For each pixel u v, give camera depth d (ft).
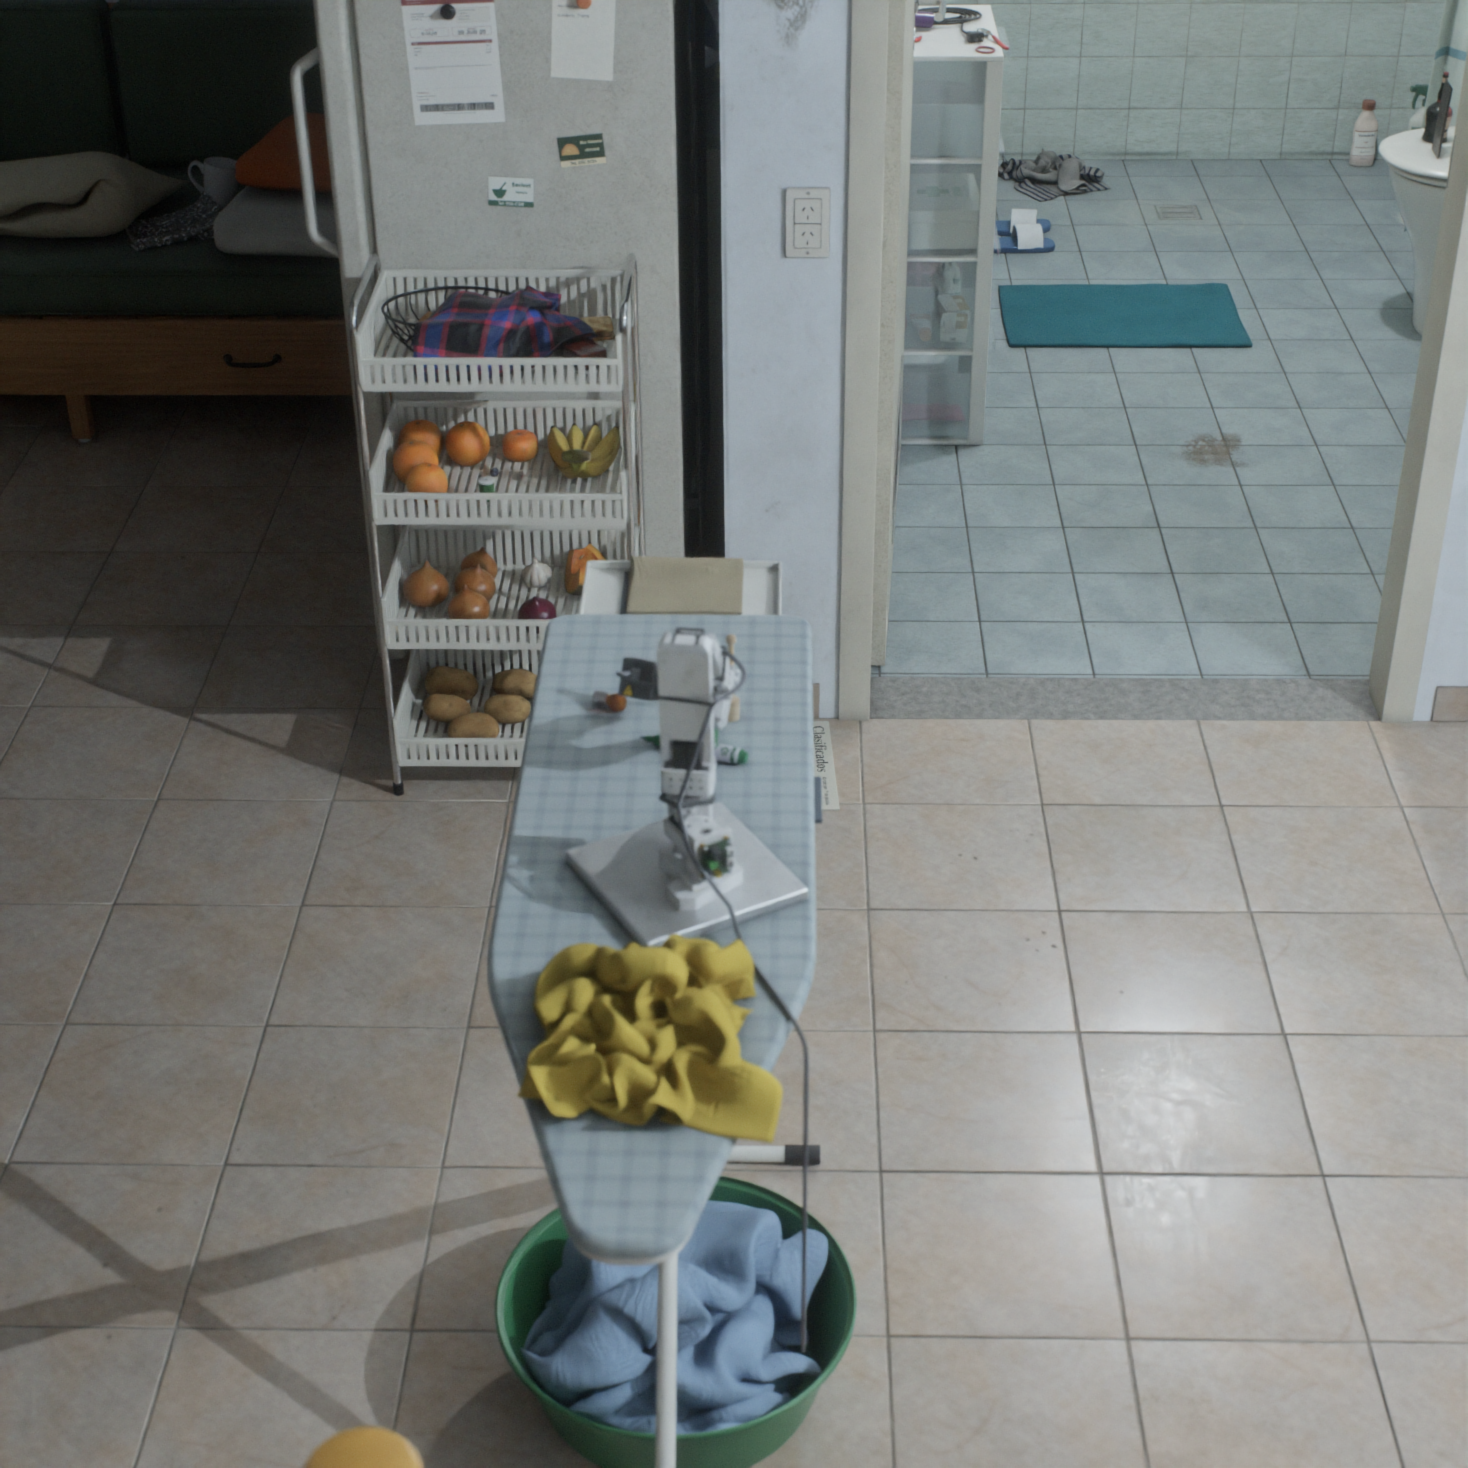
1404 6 22.144
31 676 14.819
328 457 17.474
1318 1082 11.425
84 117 18.568
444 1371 9.920
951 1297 10.251
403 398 13.477
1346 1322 10.104
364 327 12.248
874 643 14.691
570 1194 6.763
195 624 15.362
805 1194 7.687
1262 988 12.046
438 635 13.168
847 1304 9.646
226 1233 10.626
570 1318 9.560
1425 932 12.431
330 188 17.027
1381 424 17.781
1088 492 16.859
